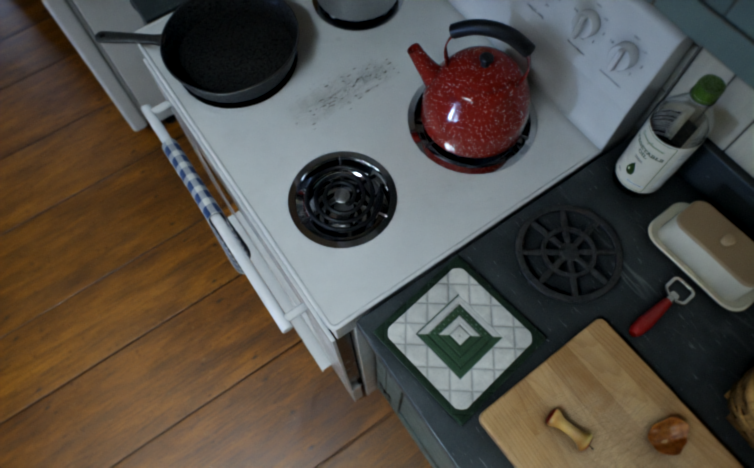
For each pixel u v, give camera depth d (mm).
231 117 1066
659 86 901
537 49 1013
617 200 970
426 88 986
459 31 857
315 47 1130
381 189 982
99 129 2161
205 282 1897
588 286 909
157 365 1787
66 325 1850
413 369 856
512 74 916
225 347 1805
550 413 802
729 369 851
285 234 965
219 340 1815
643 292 903
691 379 846
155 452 1683
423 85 1083
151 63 1123
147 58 1129
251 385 1755
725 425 819
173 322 1844
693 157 939
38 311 1872
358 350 1139
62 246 1965
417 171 1008
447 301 898
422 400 845
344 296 917
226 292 1881
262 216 980
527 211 967
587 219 957
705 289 888
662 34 799
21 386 1773
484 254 937
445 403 835
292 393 1741
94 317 1858
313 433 1692
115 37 1063
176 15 1095
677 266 919
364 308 906
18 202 2041
